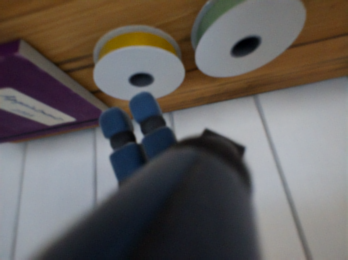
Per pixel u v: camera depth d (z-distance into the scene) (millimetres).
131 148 87
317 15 143
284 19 116
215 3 117
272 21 116
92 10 111
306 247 215
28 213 284
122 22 122
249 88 251
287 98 269
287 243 218
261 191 239
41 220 277
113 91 168
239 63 156
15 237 279
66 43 132
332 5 135
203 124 279
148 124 89
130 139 92
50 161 304
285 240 219
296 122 257
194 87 224
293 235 219
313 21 148
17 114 196
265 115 267
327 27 157
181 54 162
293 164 242
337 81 264
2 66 127
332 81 265
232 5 109
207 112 283
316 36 167
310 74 238
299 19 118
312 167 237
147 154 86
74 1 105
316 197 227
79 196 278
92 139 304
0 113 189
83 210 271
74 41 131
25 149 324
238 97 275
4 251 273
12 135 251
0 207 295
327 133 246
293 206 229
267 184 240
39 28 117
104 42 135
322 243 212
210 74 165
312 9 136
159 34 135
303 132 251
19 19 110
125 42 126
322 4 133
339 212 218
